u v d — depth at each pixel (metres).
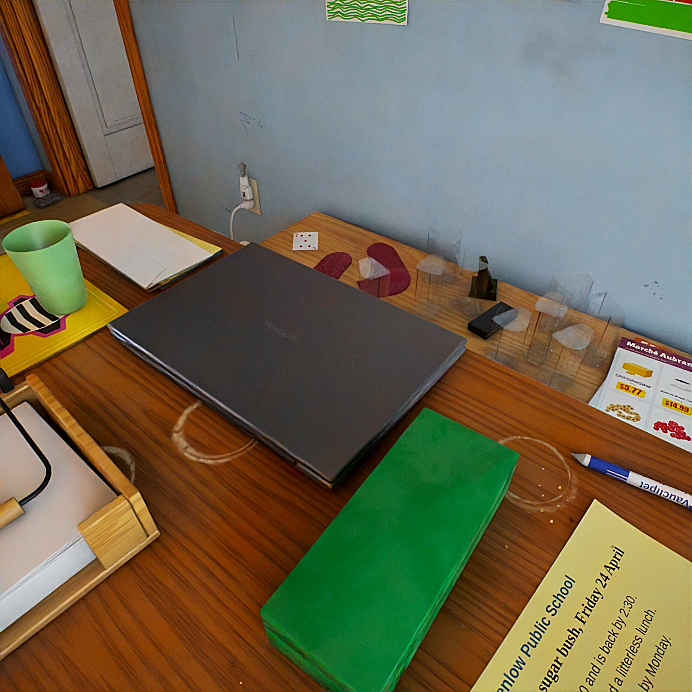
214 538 0.407
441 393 0.520
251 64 1.356
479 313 1.099
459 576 0.382
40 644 0.349
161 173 1.892
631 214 0.958
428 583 0.327
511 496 0.432
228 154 1.614
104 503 0.384
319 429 0.460
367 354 0.532
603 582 0.376
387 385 0.499
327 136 1.324
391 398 0.486
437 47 1.023
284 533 0.410
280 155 1.470
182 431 0.488
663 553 0.391
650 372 0.949
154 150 1.841
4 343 0.579
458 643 0.348
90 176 2.617
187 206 1.927
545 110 0.957
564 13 0.855
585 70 0.881
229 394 0.493
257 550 0.399
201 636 0.353
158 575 0.385
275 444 0.451
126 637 0.352
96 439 0.482
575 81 0.900
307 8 1.161
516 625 0.355
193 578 0.383
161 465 0.459
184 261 0.692
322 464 0.432
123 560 0.388
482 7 0.931
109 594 0.375
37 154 2.564
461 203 1.179
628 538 0.400
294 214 1.567
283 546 0.401
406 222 1.310
